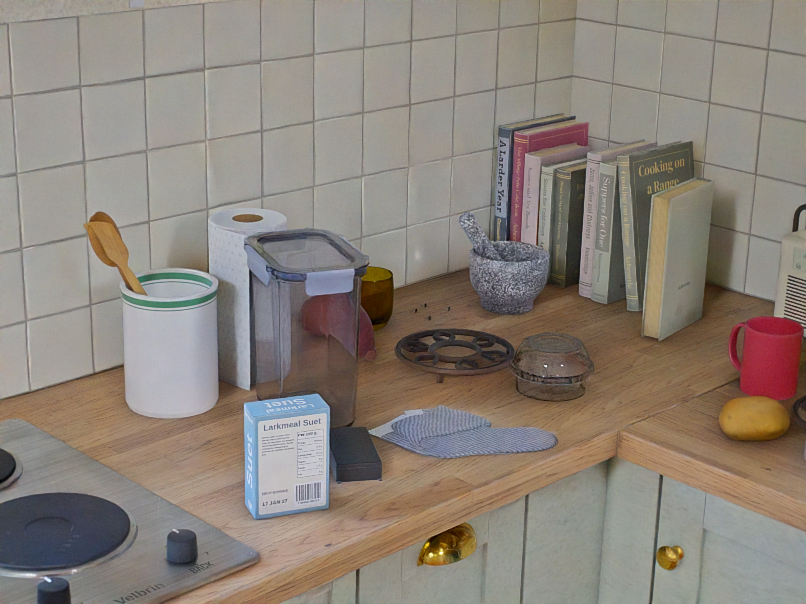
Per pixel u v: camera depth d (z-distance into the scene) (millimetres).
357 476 1887
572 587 2159
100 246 1985
